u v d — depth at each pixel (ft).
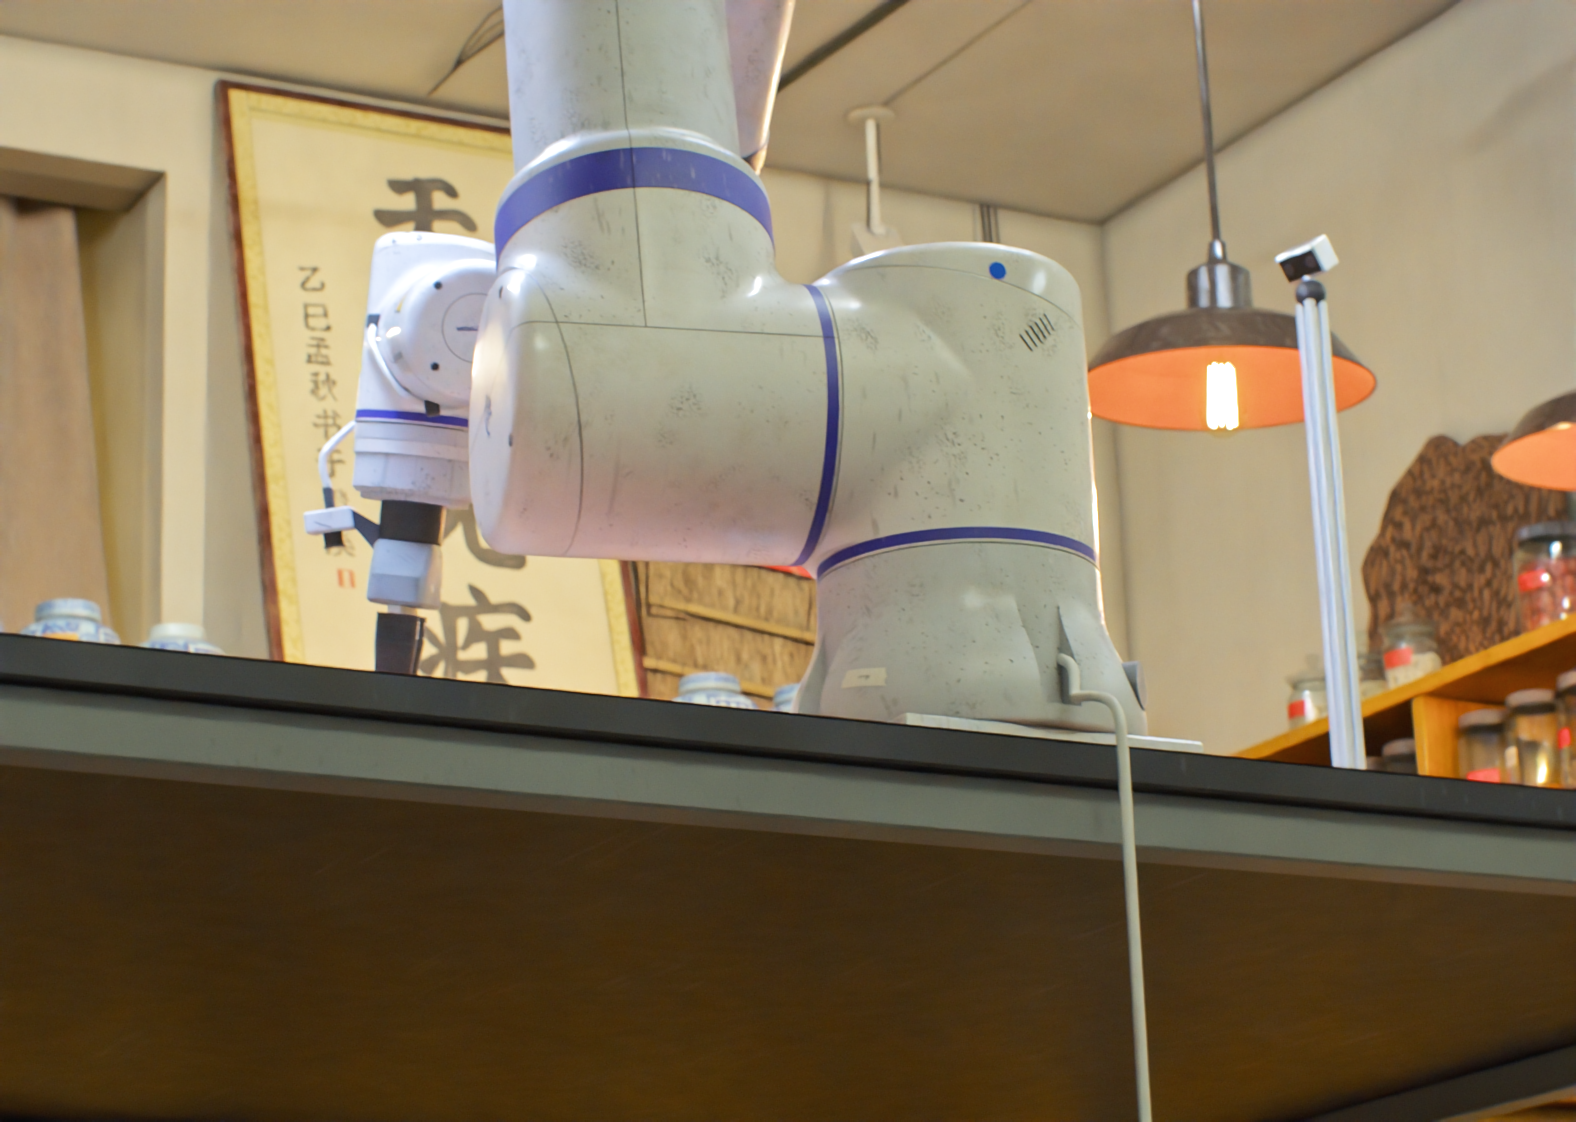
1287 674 23.554
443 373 8.901
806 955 8.149
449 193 23.387
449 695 6.221
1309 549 23.496
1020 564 6.923
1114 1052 9.456
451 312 8.907
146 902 7.437
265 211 22.655
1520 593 19.957
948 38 23.027
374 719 6.187
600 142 7.097
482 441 7.102
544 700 6.299
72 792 6.585
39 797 6.611
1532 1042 9.590
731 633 23.557
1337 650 10.687
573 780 6.321
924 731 6.625
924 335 7.030
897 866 7.358
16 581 22.094
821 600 7.091
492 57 23.048
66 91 22.561
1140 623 25.036
